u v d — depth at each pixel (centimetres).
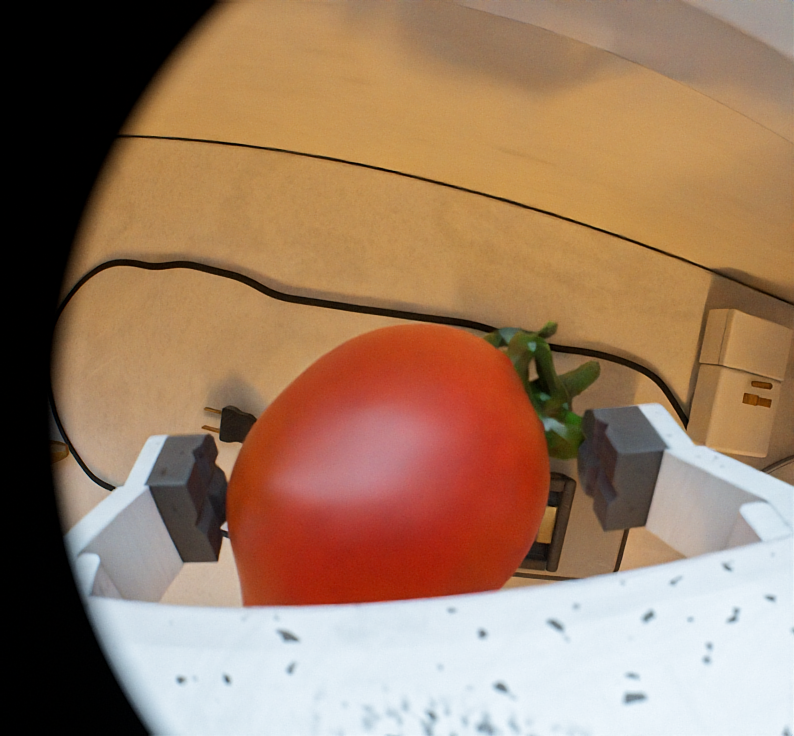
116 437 23.3
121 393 23.3
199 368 26.3
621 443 8.8
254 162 25.7
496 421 8.4
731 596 5.0
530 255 35.0
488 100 19.3
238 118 20.8
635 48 12.1
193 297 25.4
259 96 18.2
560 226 35.5
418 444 7.2
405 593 6.8
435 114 21.2
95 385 21.9
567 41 14.1
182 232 24.1
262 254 27.3
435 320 32.5
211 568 27.7
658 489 9.2
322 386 7.2
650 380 39.8
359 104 20.1
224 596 28.2
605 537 34.9
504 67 16.3
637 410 9.9
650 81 15.9
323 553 6.3
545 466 9.5
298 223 28.1
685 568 5.4
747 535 7.3
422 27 13.5
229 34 11.7
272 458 6.5
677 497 9.0
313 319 29.6
